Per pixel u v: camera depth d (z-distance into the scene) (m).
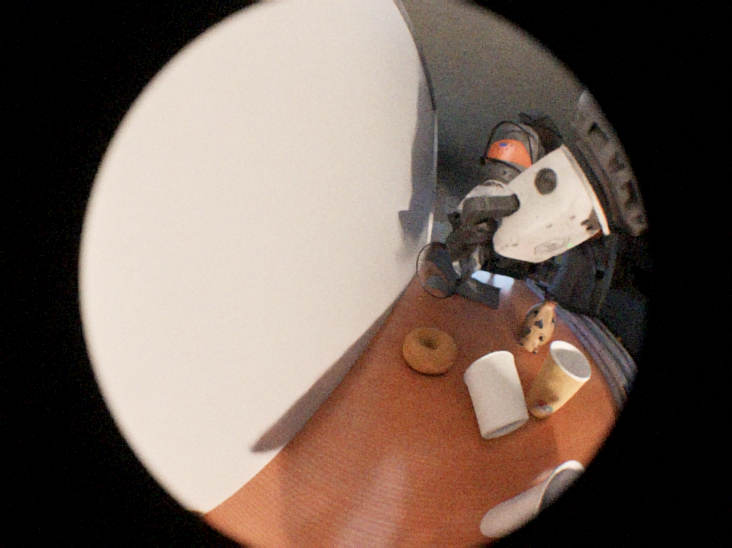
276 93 0.055
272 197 0.083
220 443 0.052
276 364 0.106
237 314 0.076
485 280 0.709
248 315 0.083
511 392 0.116
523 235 0.088
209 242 0.056
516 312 0.411
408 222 0.409
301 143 0.087
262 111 0.055
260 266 0.086
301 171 0.096
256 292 0.086
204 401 0.051
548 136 0.221
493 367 0.153
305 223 0.112
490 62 0.430
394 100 0.195
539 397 0.117
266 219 0.083
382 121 0.177
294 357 0.124
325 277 0.147
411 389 0.206
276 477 0.077
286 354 0.115
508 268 2.237
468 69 0.669
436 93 1.259
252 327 0.086
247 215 0.072
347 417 0.164
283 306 0.108
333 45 0.059
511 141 0.231
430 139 0.623
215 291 0.063
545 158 0.054
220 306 0.066
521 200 0.083
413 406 0.180
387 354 0.275
